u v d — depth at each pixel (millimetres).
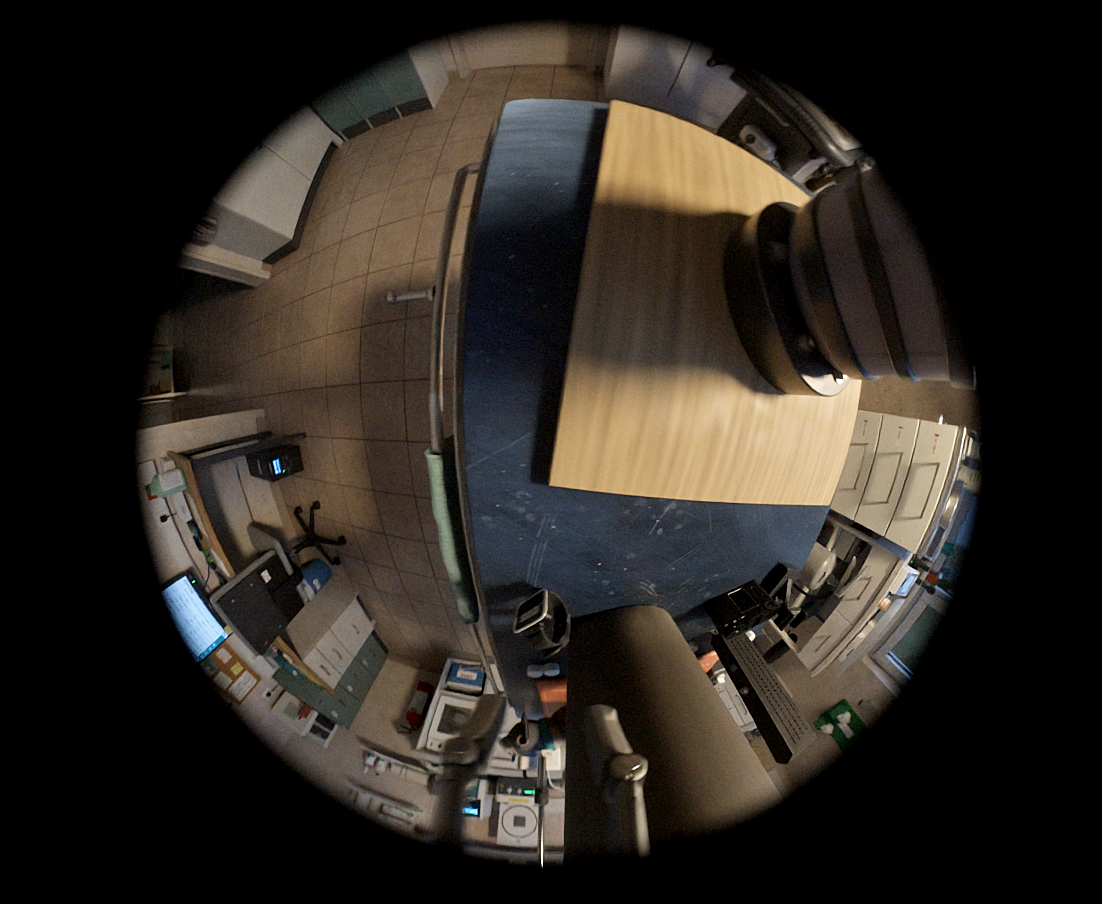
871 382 620
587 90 458
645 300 154
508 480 202
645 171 121
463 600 284
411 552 1104
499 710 55
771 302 112
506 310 169
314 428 919
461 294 199
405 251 743
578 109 105
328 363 844
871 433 471
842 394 173
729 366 167
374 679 1085
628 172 122
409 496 1020
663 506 213
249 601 346
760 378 169
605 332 160
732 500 198
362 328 819
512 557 222
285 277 675
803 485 200
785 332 117
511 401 186
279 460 777
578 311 156
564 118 110
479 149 604
